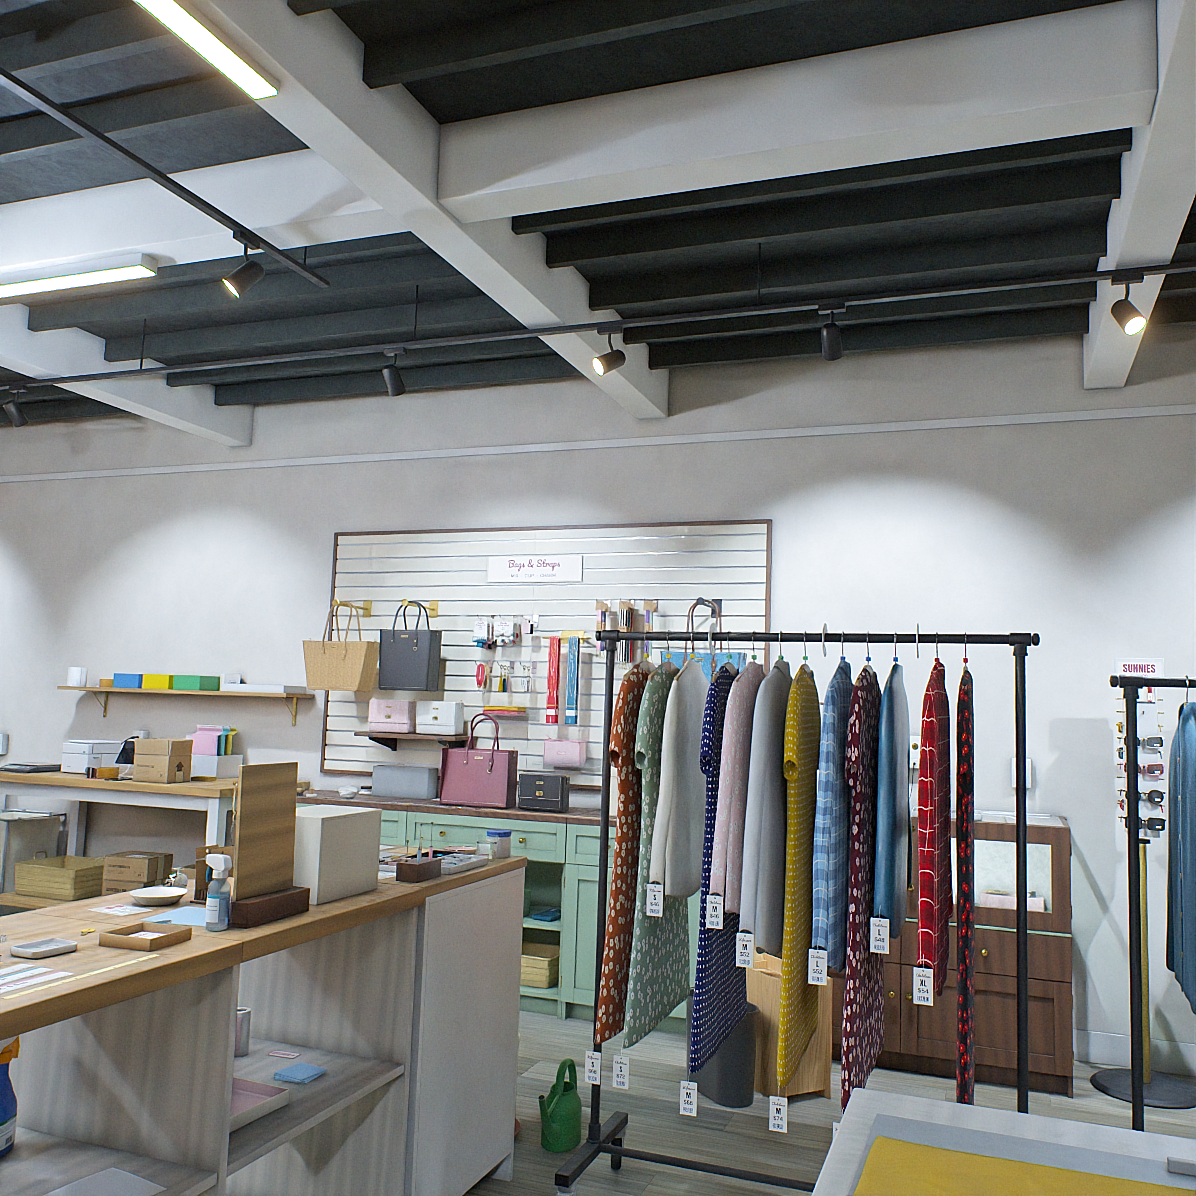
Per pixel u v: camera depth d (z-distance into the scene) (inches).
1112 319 144.44
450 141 118.39
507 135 115.88
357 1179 97.18
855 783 99.36
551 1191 115.05
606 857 116.41
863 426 187.51
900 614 182.11
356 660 205.59
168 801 200.01
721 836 100.61
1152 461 170.93
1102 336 150.93
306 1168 99.13
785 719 103.26
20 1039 80.98
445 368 204.46
